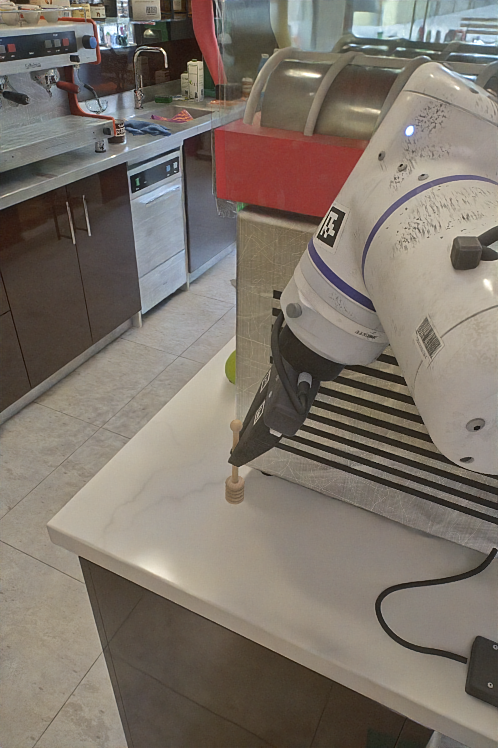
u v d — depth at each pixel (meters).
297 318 0.407
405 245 0.294
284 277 0.597
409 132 0.332
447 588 0.675
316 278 0.397
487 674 0.570
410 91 0.336
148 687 0.885
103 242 2.444
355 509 0.772
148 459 0.843
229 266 3.575
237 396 0.724
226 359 1.068
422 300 0.266
